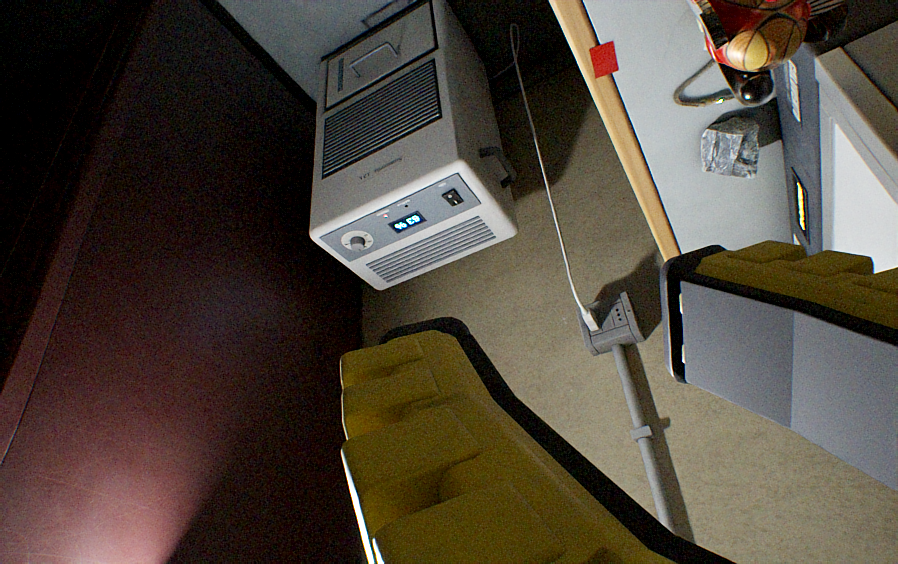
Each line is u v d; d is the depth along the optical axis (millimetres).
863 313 67
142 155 923
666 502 846
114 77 960
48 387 660
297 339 1112
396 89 1177
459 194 1025
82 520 641
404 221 1070
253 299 1042
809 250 607
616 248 1118
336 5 1323
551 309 1125
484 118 1214
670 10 431
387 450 53
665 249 684
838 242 500
